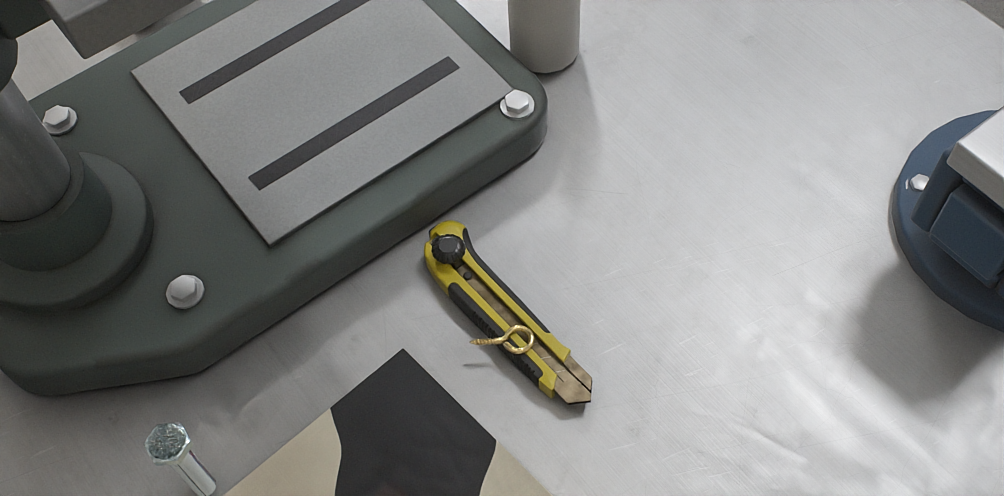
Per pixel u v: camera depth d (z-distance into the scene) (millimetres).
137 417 587
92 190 572
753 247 626
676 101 681
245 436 579
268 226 602
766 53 698
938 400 575
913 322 598
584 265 624
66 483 569
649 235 632
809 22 709
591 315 608
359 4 683
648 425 574
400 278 624
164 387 595
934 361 586
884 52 694
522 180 655
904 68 687
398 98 644
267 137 634
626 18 717
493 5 727
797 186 646
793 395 579
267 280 590
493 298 604
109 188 603
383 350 601
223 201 617
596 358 594
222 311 581
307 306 617
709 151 661
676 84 688
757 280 615
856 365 586
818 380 583
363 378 593
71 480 570
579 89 689
